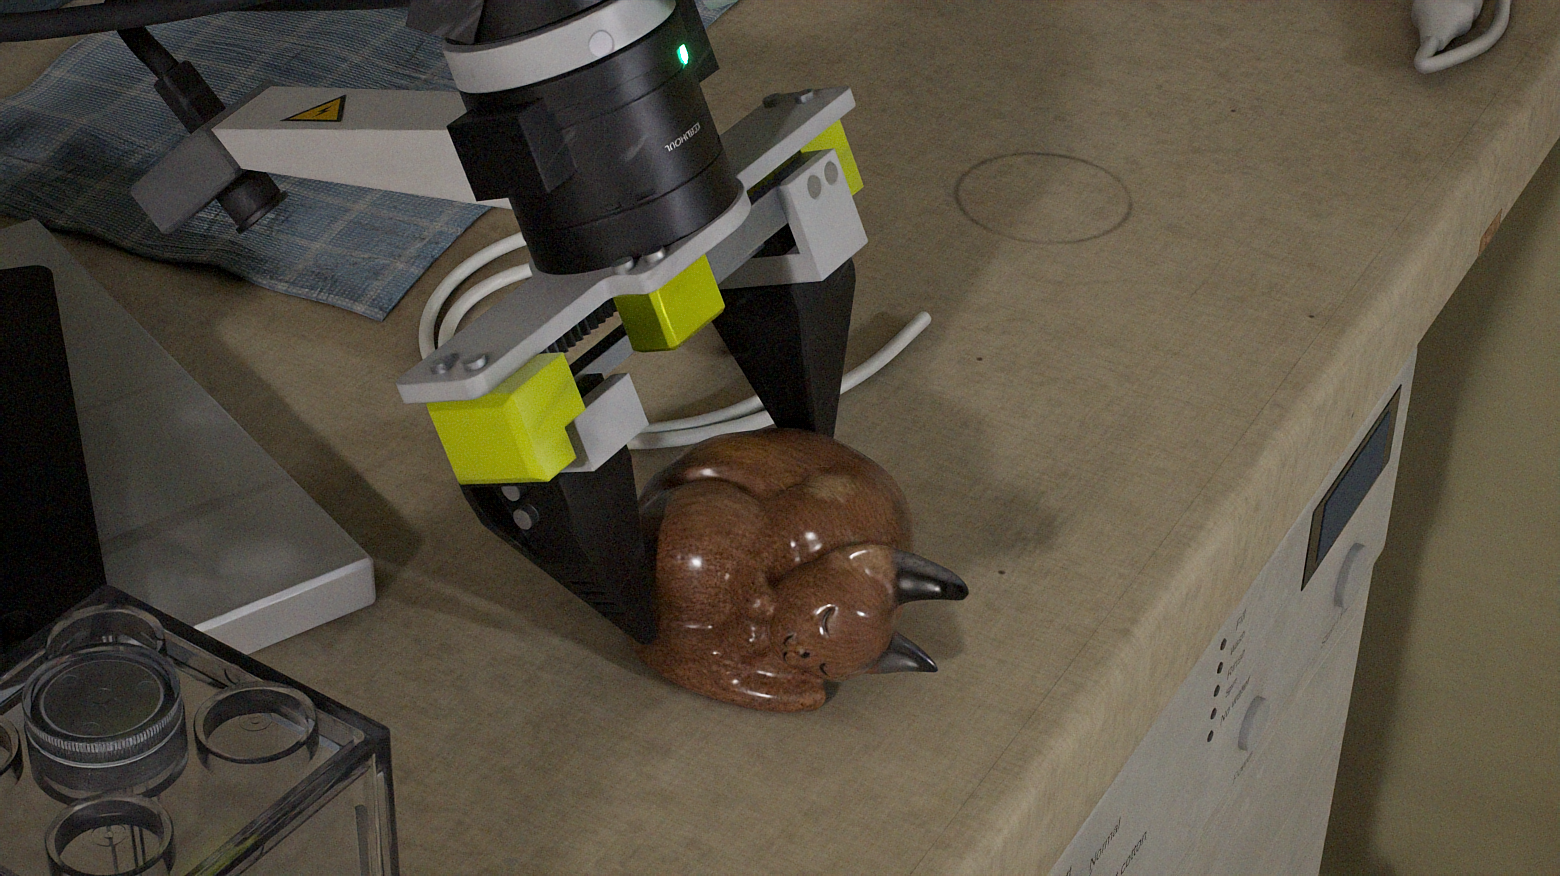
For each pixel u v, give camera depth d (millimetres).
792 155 804
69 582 768
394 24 1070
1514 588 1302
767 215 779
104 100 1021
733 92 1038
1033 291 940
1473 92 1055
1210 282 947
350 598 796
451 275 928
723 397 888
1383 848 1410
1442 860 1396
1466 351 1255
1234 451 873
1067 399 892
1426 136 1028
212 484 819
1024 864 765
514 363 707
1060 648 798
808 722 771
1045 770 761
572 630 798
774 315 804
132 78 1035
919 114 1029
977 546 833
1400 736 1372
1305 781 1170
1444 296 1013
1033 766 760
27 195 968
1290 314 933
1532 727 1333
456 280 928
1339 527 1065
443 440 713
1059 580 821
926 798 748
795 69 1052
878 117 1026
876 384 896
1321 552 1051
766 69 1052
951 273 947
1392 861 1411
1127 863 944
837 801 747
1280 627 1034
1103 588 819
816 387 813
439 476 852
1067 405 889
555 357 707
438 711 770
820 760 759
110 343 874
